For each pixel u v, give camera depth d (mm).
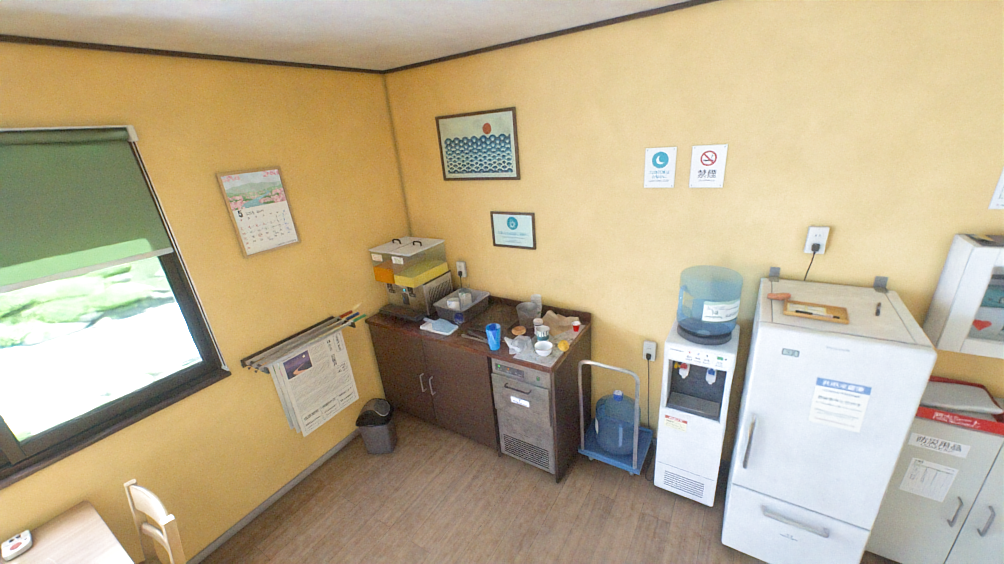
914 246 1611
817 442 1533
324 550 2135
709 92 1790
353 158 2623
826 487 1576
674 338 1970
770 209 1824
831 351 1399
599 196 2231
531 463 2485
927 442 1574
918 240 1598
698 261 2073
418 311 2781
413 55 2301
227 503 2225
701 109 1829
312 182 2403
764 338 1501
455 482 2476
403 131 2826
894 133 1527
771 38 1617
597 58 1986
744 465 1682
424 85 2592
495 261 2800
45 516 1624
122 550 1454
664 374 2018
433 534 2166
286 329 2383
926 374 1282
